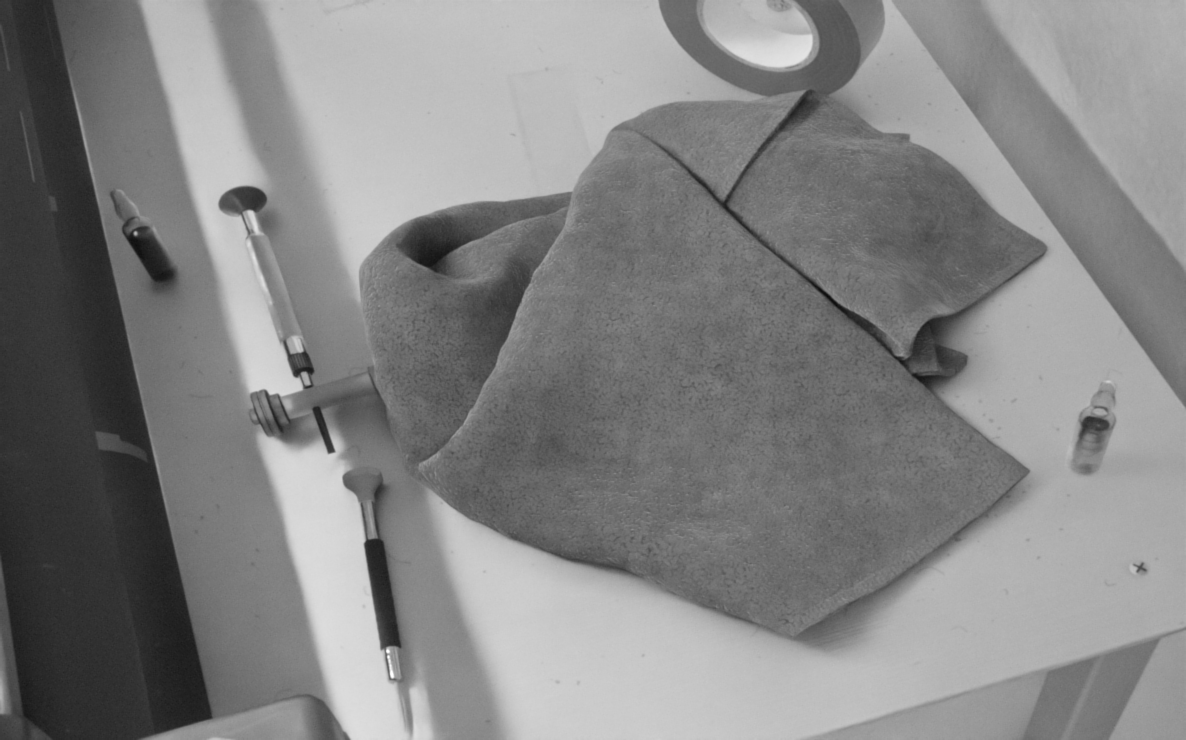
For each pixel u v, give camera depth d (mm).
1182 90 602
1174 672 625
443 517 500
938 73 594
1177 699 619
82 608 422
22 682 400
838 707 451
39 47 666
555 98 605
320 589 489
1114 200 690
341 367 538
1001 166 564
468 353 513
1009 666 454
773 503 482
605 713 456
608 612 475
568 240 528
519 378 500
